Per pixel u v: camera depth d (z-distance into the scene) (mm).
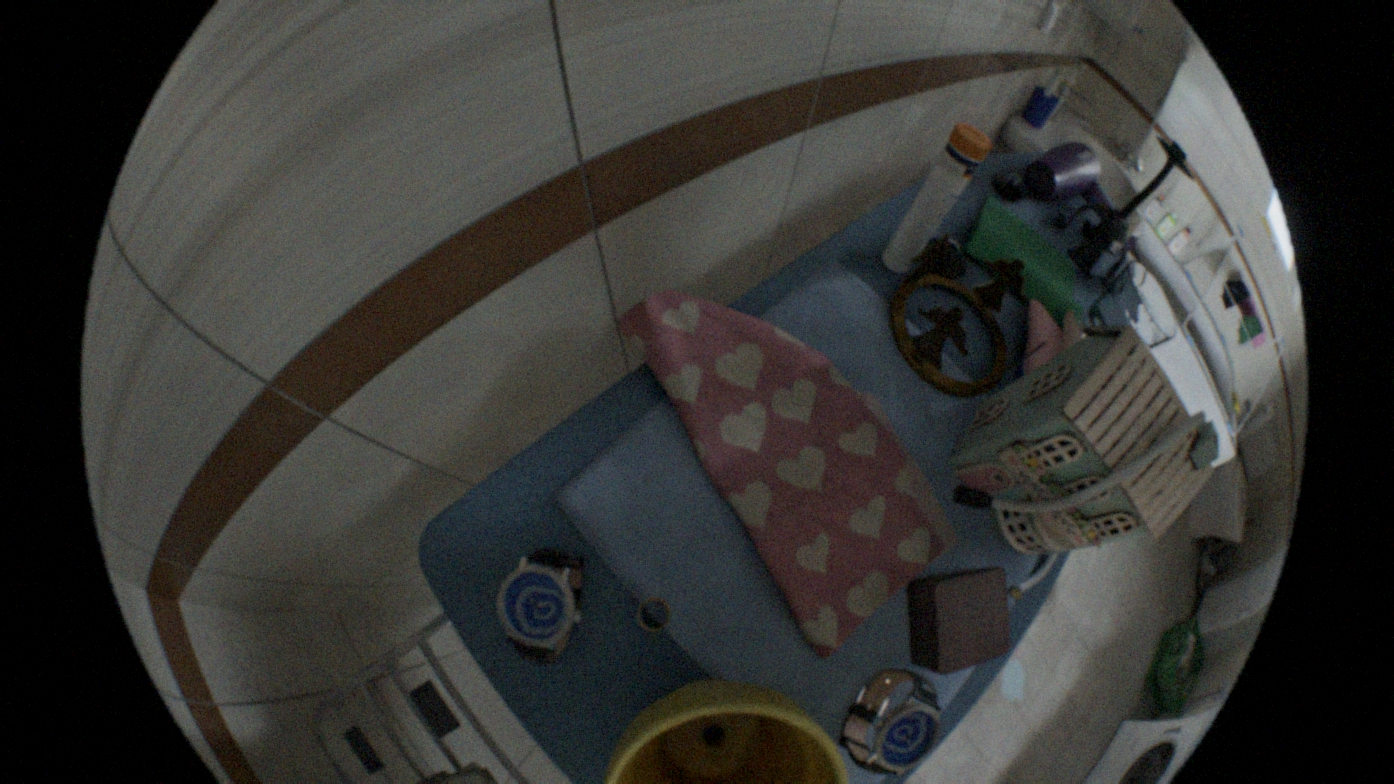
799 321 310
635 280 307
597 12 126
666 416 275
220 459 125
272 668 185
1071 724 801
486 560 232
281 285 115
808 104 264
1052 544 200
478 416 295
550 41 126
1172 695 553
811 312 314
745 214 338
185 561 113
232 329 104
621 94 171
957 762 816
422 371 219
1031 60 475
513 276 218
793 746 154
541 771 440
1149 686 762
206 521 128
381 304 165
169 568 96
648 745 163
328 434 189
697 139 228
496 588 226
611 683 208
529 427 366
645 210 253
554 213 204
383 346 183
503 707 507
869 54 251
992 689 915
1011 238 352
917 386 293
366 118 100
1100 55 816
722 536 246
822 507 238
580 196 207
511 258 207
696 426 259
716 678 212
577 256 244
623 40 146
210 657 112
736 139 250
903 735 152
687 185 260
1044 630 981
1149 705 712
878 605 229
